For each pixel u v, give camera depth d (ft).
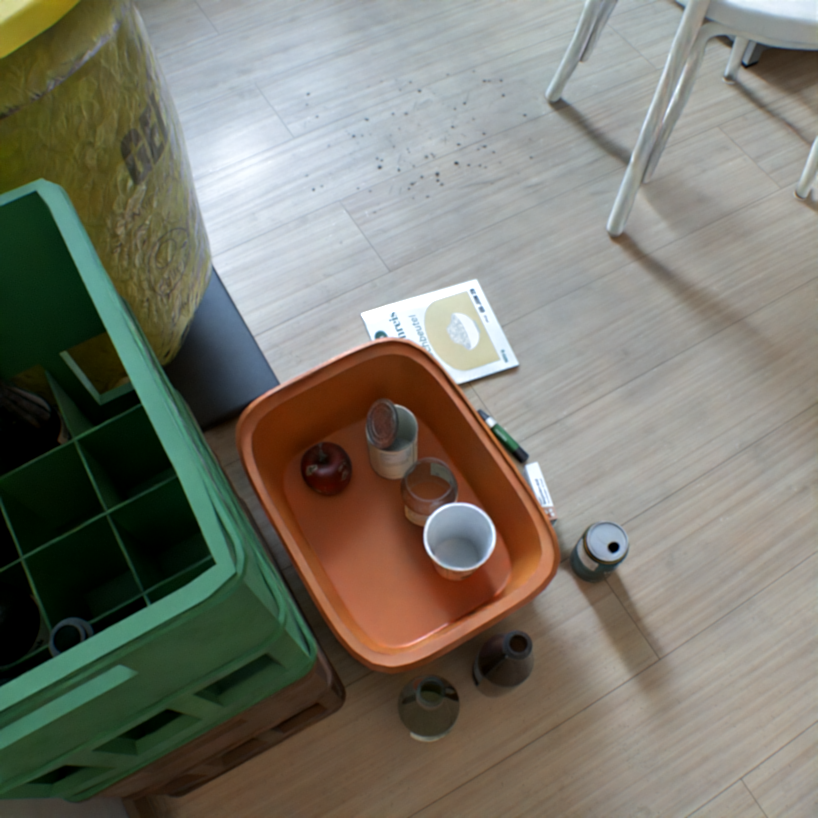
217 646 1.643
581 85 5.093
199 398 3.956
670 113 3.861
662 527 3.762
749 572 3.658
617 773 3.278
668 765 3.288
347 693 3.440
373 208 4.624
